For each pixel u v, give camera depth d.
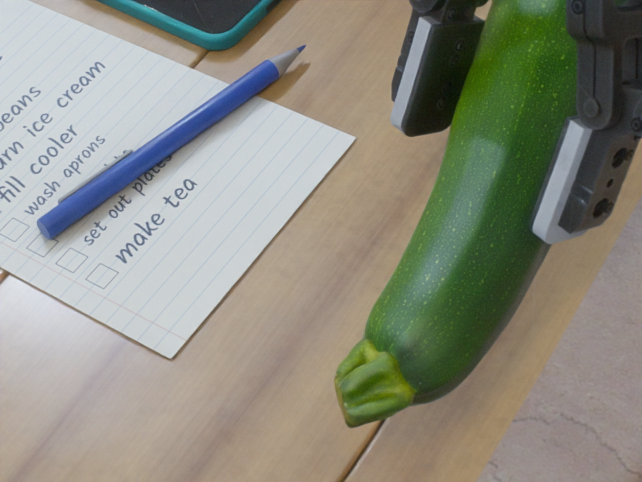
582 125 0.389
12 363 0.535
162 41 0.651
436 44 0.431
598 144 0.389
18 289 0.560
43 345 0.540
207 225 0.572
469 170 0.418
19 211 0.586
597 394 0.498
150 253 0.564
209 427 0.508
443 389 0.397
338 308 0.539
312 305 0.541
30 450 0.507
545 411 0.496
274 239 0.565
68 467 0.501
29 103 0.630
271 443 0.500
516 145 0.418
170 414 0.513
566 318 0.524
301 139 0.599
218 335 0.535
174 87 0.628
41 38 0.659
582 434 0.487
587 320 0.521
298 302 0.543
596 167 0.390
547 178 0.399
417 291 0.398
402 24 0.644
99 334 0.541
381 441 0.496
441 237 0.407
